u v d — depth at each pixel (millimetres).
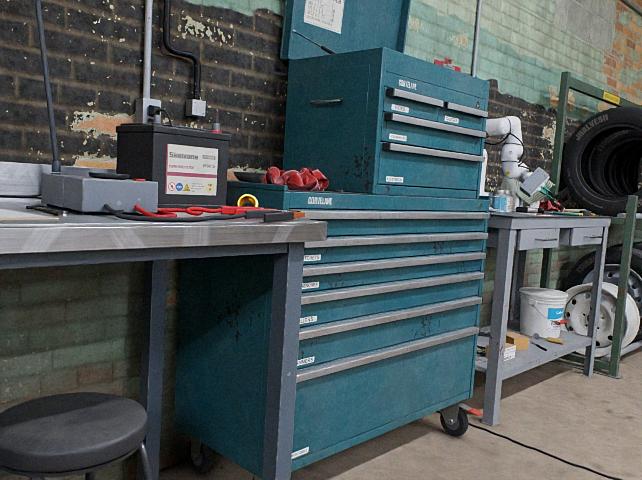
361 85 1880
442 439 2376
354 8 2356
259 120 2128
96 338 1782
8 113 1542
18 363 1629
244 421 1709
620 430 2595
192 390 1891
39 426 1218
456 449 2294
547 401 2894
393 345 2007
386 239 1866
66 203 1188
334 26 2296
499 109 3345
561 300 3230
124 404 1356
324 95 1994
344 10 2319
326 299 1697
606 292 3603
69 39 1631
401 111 1922
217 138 1523
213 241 1153
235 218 1249
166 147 1419
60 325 1701
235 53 2023
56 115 1627
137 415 1310
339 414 1839
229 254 1241
